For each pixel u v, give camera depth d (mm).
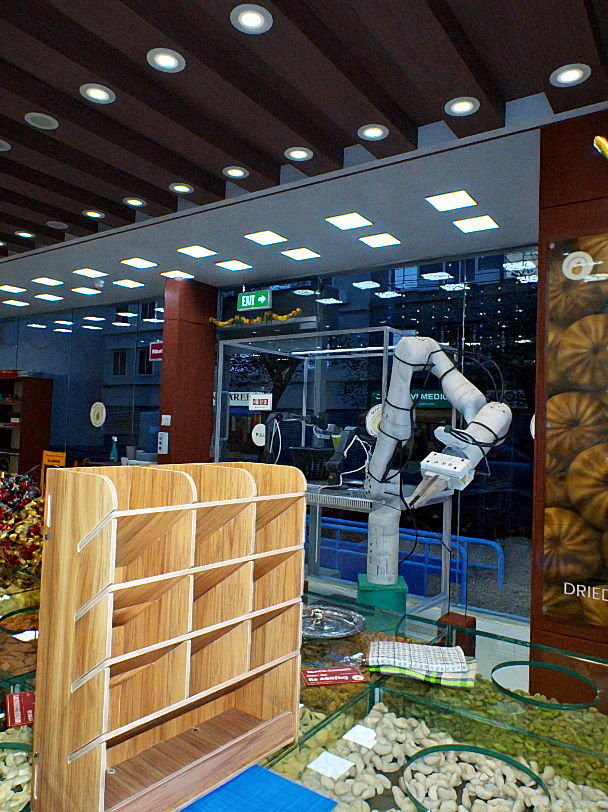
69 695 529
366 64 2174
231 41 2070
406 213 3542
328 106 2282
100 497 514
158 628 595
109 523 503
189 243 4293
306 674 894
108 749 618
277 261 4682
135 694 613
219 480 673
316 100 2242
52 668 550
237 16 1787
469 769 732
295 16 1825
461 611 4103
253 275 5149
